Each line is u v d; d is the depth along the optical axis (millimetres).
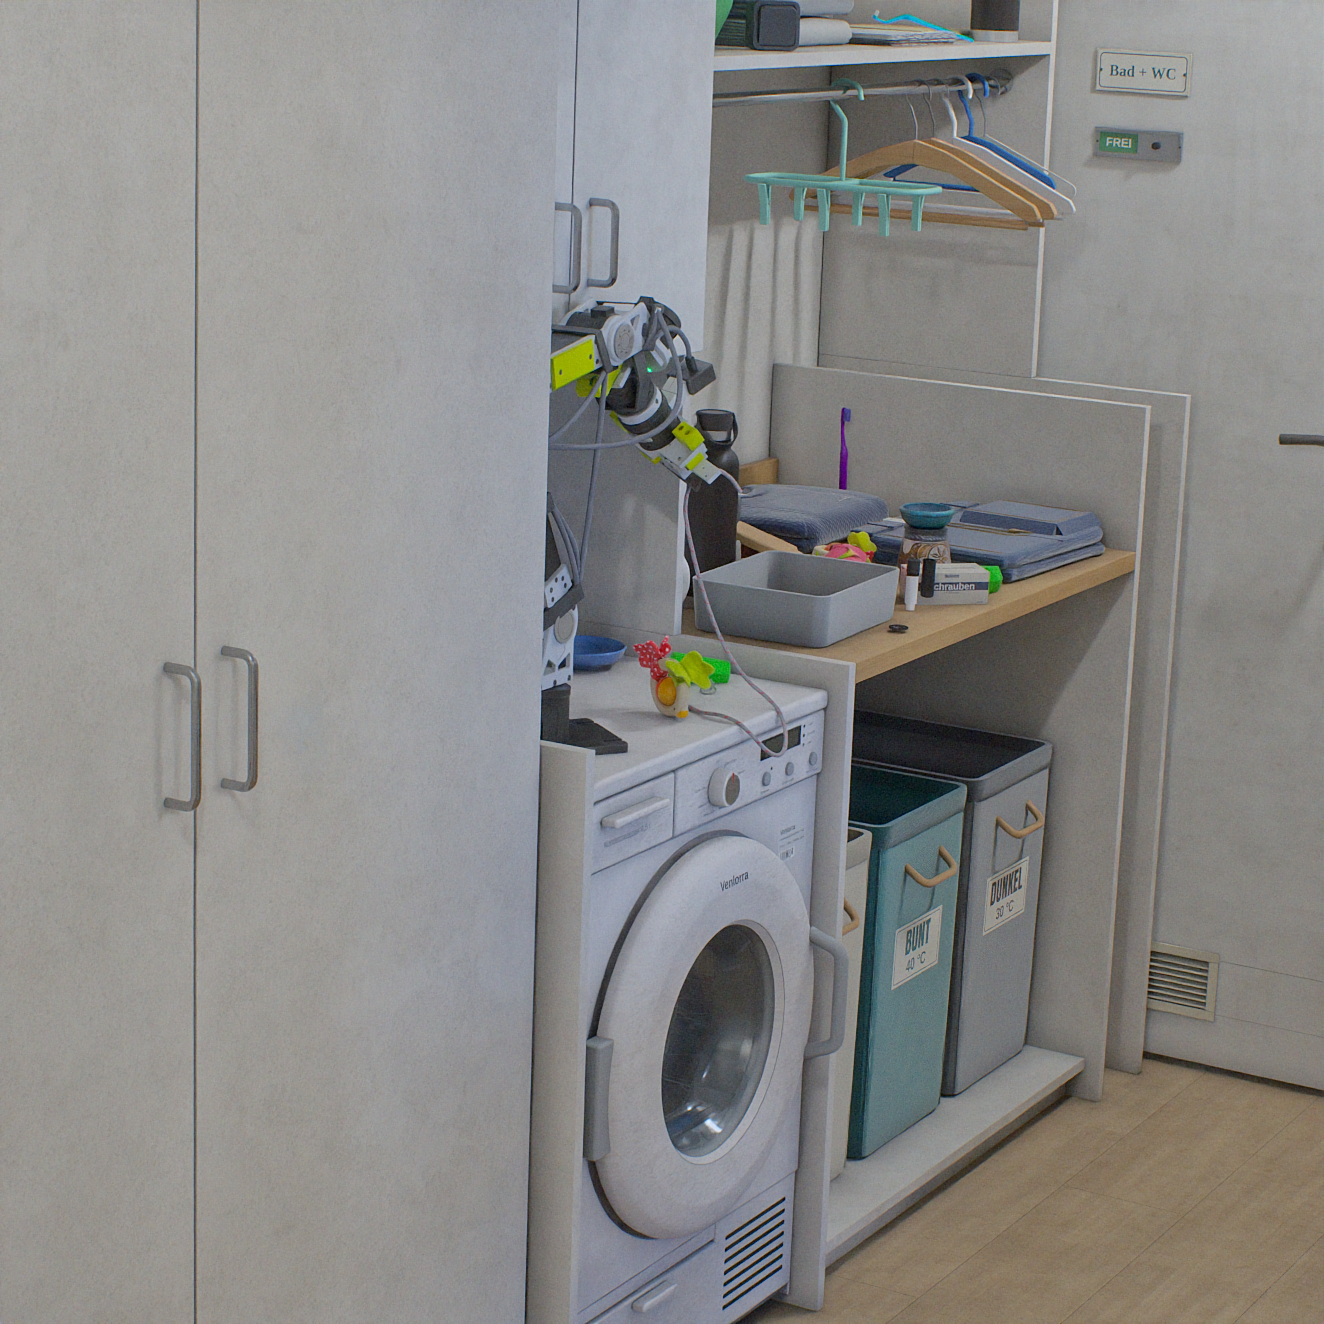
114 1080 2950
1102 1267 4427
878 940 4514
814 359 5227
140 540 2870
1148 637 5025
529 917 3548
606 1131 3698
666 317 3825
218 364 2929
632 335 3733
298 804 3139
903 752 5084
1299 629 4977
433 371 3231
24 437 2716
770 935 3951
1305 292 4875
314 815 3165
